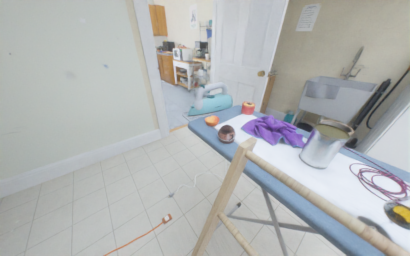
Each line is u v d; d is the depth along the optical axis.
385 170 0.388
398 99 1.267
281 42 2.105
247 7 1.348
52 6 0.911
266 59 1.360
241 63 1.619
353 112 1.335
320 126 0.374
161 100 1.682
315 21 1.737
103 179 1.331
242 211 1.116
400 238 0.246
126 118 1.529
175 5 3.782
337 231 0.255
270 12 1.211
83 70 1.139
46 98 1.075
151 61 1.420
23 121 1.051
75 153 1.363
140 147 1.753
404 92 1.230
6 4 0.808
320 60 1.824
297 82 2.116
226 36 1.661
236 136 0.505
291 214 1.108
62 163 1.318
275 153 0.431
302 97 1.629
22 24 0.869
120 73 1.311
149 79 1.487
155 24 4.266
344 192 0.321
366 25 1.448
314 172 0.370
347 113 1.370
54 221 1.011
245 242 0.206
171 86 4.288
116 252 0.874
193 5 3.261
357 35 1.516
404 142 1.015
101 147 1.493
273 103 2.529
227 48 1.707
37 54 0.956
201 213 1.092
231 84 1.852
